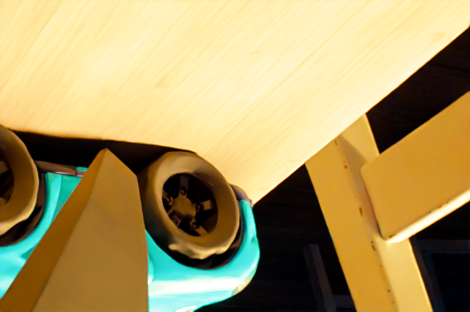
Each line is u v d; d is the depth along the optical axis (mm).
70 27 298
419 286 595
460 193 552
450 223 2654
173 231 354
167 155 369
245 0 298
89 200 185
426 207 570
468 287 3178
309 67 337
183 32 309
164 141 368
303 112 363
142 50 314
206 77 333
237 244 375
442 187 561
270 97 351
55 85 325
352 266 606
